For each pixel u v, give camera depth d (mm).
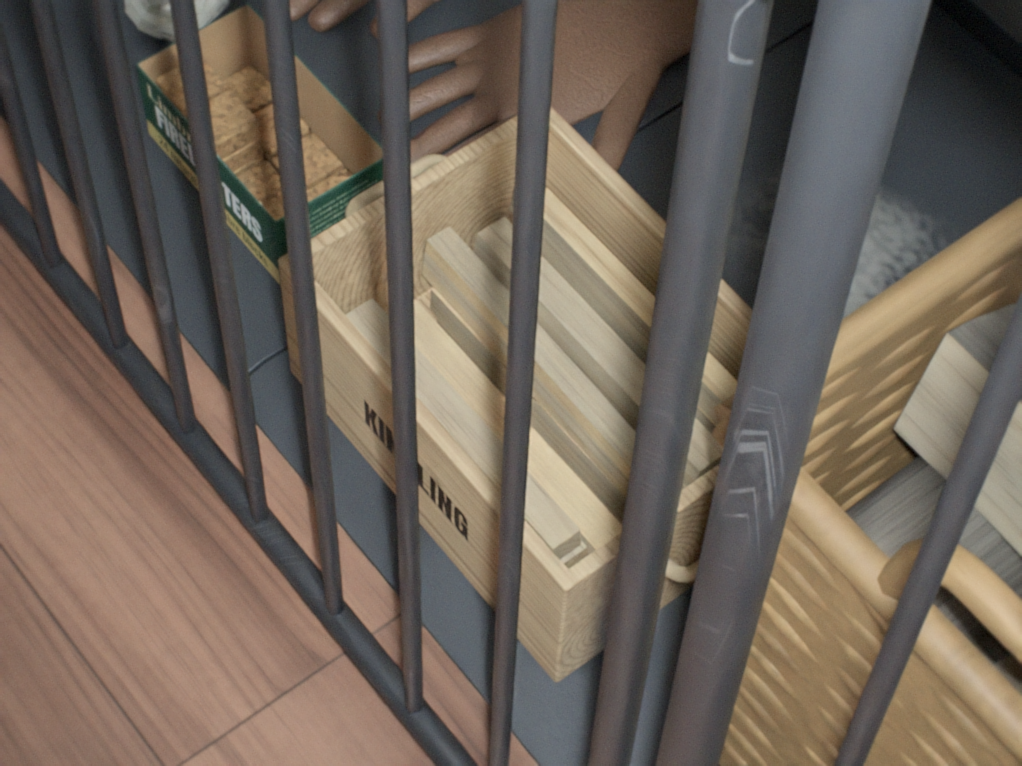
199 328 1202
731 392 1089
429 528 1126
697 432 1098
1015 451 882
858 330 873
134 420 1179
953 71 1305
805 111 455
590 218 1165
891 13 420
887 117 450
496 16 1302
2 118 1284
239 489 1109
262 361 1187
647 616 718
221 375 1190
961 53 1313
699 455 1091
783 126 1280
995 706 791
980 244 896
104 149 1259
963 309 920
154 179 1248
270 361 1186
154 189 1245
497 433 1115
